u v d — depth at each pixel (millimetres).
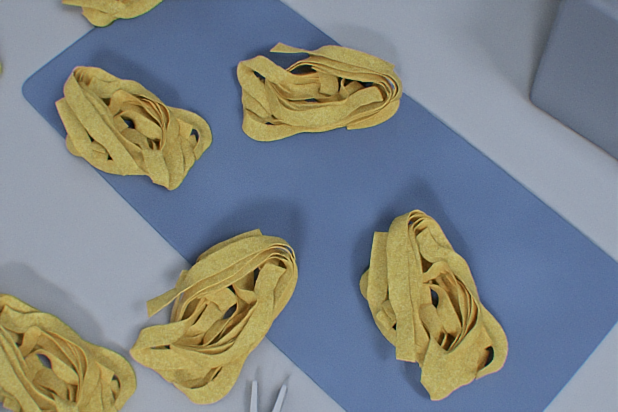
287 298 530
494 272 540
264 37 633
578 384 506
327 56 583
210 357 501
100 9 629
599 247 550
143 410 505
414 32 637
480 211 561
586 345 515
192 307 525
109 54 629
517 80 614
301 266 545
